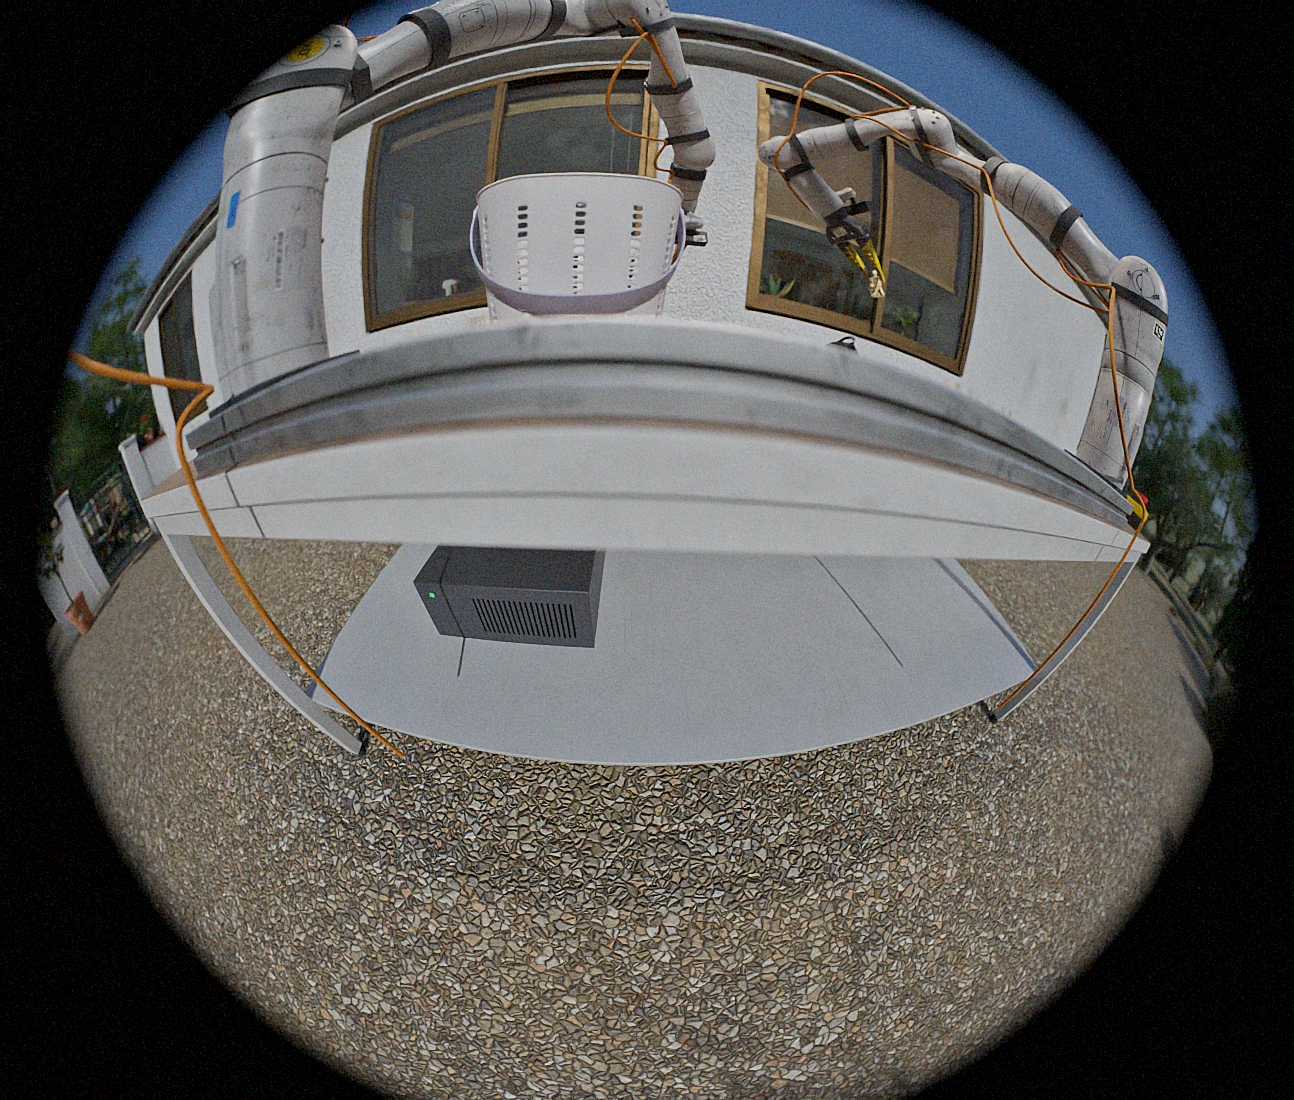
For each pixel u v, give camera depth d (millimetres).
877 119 158
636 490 135
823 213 418
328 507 142
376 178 651
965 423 121
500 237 222
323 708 454
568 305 264
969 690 515
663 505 150
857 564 884
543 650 619
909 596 776
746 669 606
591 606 579
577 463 127
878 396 125
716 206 990
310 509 142
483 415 124
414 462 122
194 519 133
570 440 121
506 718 496
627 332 108
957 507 139
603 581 786
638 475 131
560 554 615
